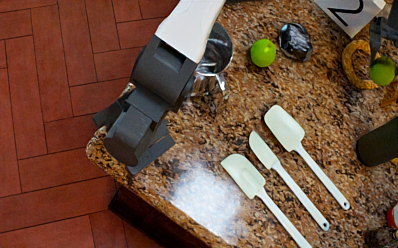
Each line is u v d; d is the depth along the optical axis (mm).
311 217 837
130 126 549
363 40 978
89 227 1607
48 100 1705
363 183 887
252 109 873
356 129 920
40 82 1718
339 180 875
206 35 527
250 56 907
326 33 974
